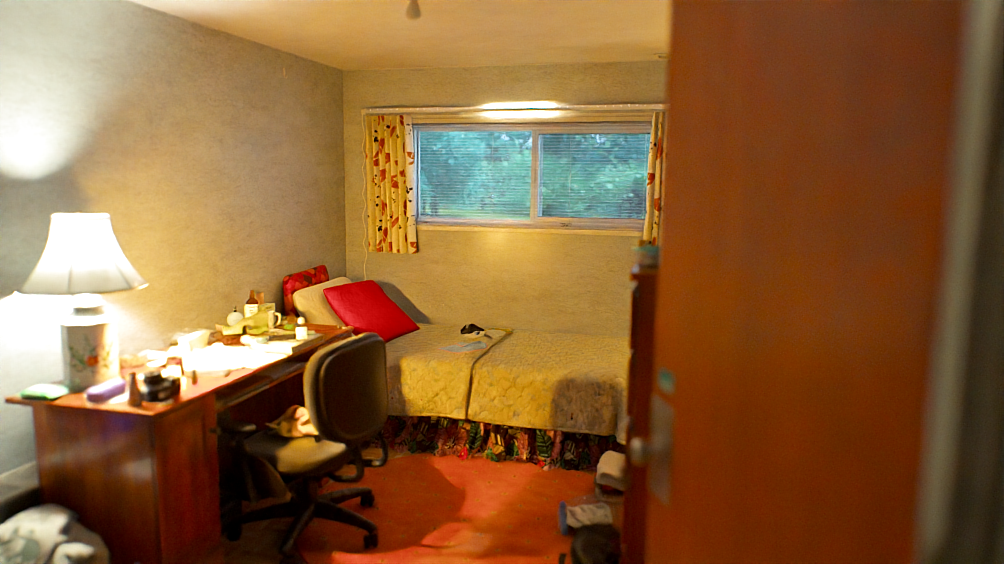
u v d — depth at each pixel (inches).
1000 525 33.12
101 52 117.97
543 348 171.62
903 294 34.58
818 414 41.27
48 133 108.96
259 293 165.01
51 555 87.36
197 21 139.41
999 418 32.75
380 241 199.79
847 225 38.53
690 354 57.61
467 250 196.67
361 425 112.40
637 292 95.93
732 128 50.48
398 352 166.07
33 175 106.80
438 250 198.85
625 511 96.37
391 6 125.41
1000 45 31.04
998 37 31.10
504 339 180.97
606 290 188.27
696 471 56.87
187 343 123.23
